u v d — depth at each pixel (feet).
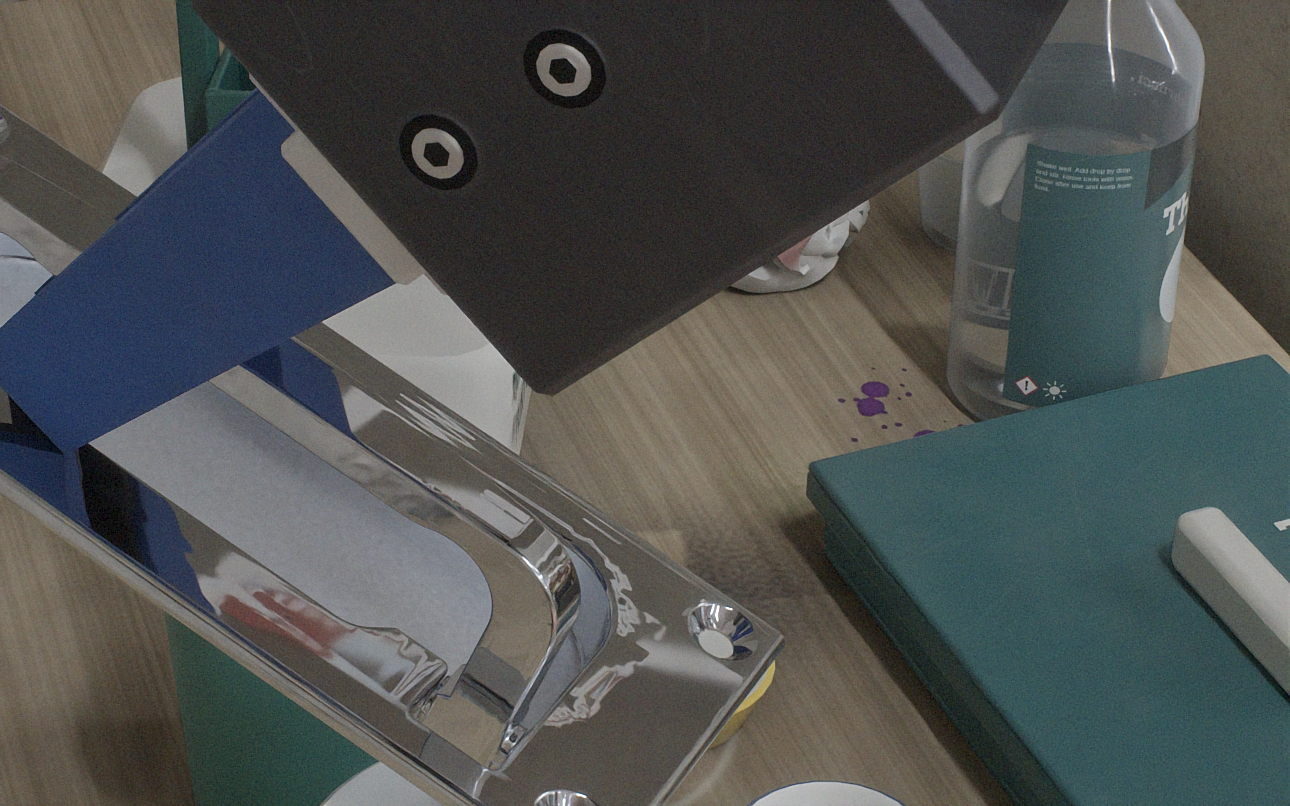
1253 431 2.421
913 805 2.181
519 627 1.246
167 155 2.607
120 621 2.346
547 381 0.983
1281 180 2.798
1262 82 2.797
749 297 2.742
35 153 1.436
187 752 2.105
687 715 1.334
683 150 0.911
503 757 1.291
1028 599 2.239
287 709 1.978
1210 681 2.162
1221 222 2.927
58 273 1.265
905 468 2.374
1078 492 2.350
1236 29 2.824
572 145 0.926
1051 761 2.089
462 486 1.240
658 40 0.892
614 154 0.921
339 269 1.111
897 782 2.202
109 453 1.371
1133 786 2.068
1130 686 2.157
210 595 1.280
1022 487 2.355
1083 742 2.106
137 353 1.221
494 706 1.276
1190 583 2.246
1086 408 2.446
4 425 1.304
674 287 0.942
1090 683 2.159
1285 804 2.054
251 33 0.948
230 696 1.990
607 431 2.565
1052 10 0.908
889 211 2.870
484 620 1.385
